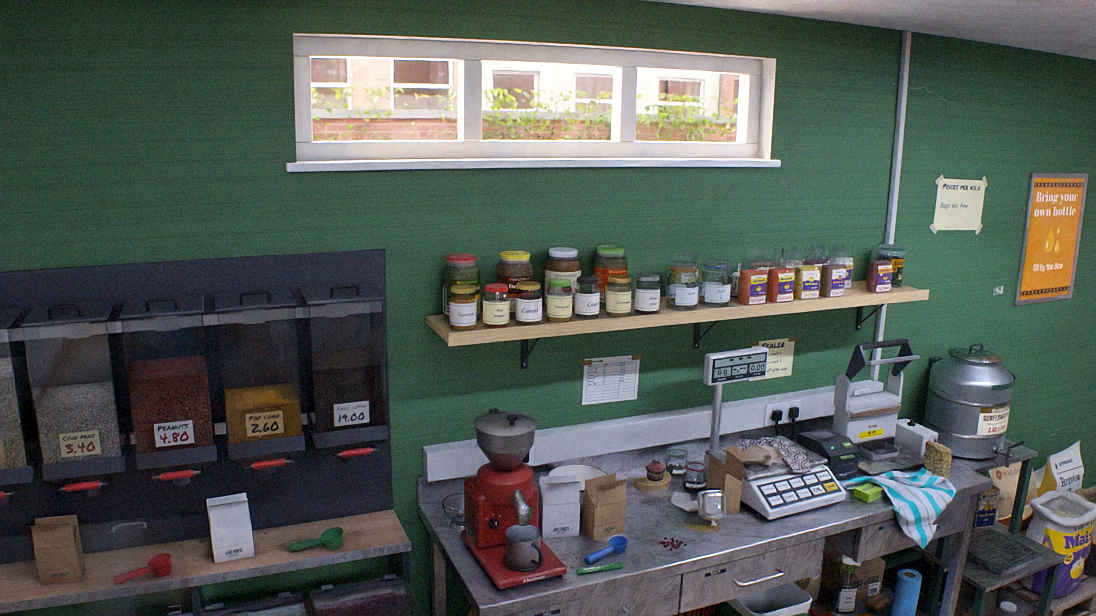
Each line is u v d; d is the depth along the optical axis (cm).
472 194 240.4
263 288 221.1
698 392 289.5
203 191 210.8
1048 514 321.3
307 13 210.9
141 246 207.5
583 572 215.6
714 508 239.3
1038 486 362.8
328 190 223.8
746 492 253.3
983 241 332.8
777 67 272.4
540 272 254.7
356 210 228.1
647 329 275.0
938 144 310.1
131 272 206.5
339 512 244.5
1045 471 359.5
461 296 229.4
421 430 250.8
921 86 300.2
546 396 265.5
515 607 204.3
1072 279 363.0
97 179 199.6
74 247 200.9
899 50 292.1
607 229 260.6
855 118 290.6
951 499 262.6
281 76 212.0
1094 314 379.1
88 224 201.1
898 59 292.8
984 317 343.7
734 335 290.1
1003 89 318.8
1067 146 343.4
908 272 318.4
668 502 258.1
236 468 229.0
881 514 252.1
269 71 210.5
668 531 239.7
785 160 282.1
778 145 279.6
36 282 197.5
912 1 221.4
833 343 310.3
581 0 239.9
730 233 279.7
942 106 306.8
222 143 210.0
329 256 226.4
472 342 224.2
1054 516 319.5
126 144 200.6
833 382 314.9
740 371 271.9
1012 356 358.1
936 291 327.4
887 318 319.2
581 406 271.5
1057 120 336.9
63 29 188.4
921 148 306.9
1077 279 366.8
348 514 245.8
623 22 246.8
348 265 229.1
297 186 220.2
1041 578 325.6
